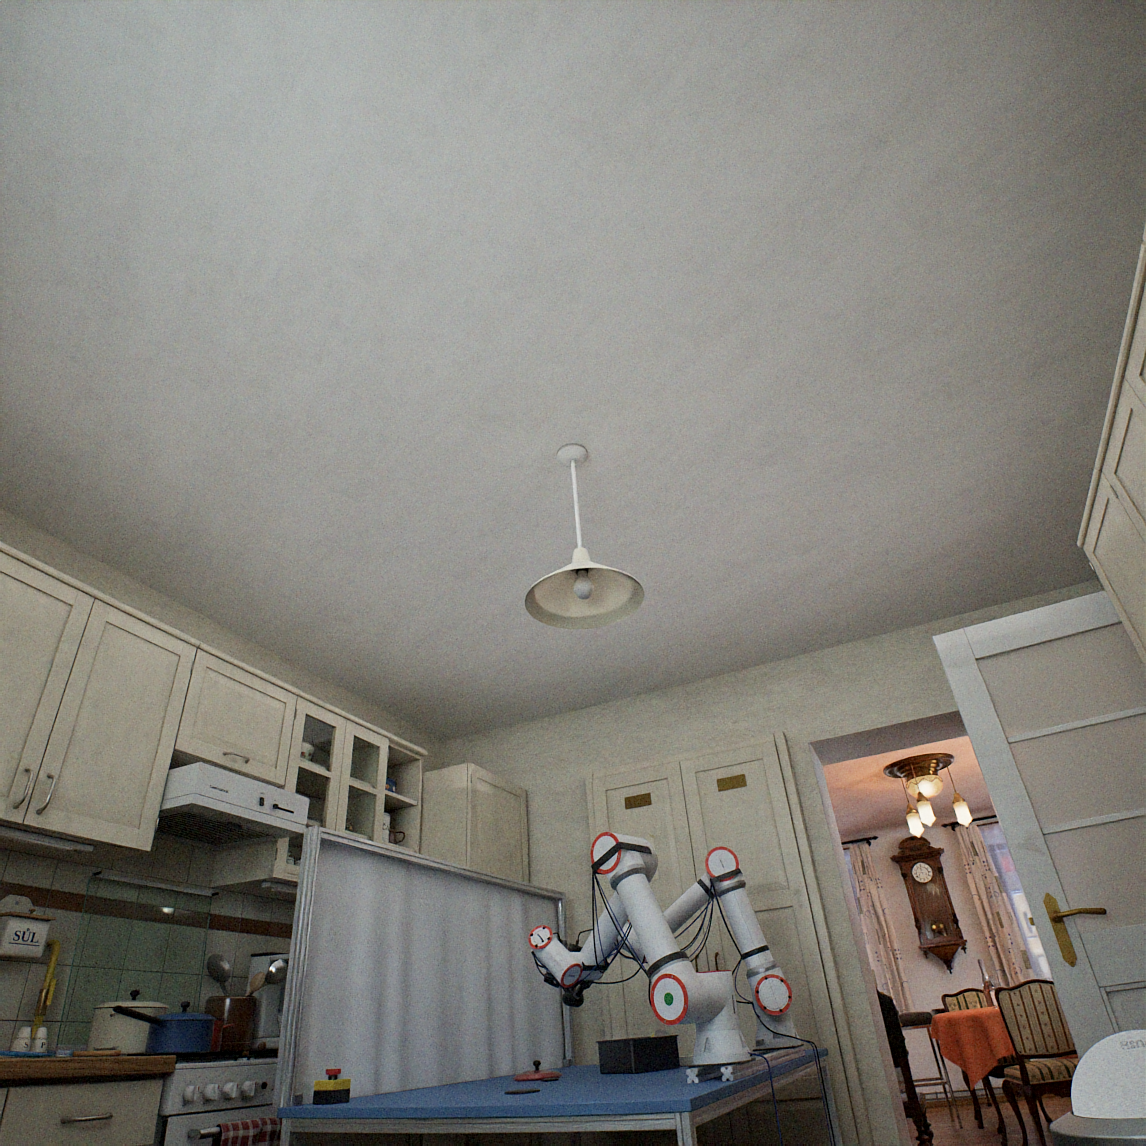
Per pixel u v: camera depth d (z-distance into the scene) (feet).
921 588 10.501
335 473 7.595
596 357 6.533
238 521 8.153
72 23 4.058
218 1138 5.729
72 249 5.267
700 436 7.495
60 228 5.121
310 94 4.529
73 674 6.813
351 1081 6.620
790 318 6.297
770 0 4.249
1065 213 5.552
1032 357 6.832
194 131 4.653
